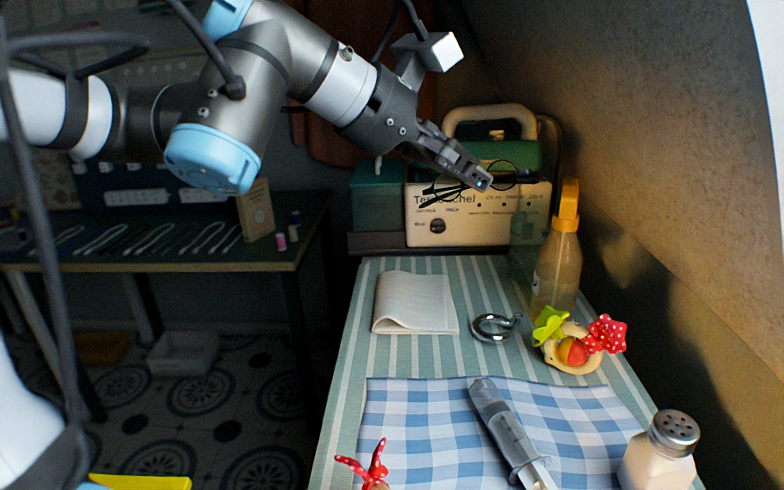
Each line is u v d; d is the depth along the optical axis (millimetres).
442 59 344
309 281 1925
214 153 255
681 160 458
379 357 556
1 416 143
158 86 289
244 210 1200
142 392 1683
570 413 453
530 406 466
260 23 288
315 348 1941
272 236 1283
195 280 1944
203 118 258
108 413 1567
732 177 370
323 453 421
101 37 161
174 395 1672
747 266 402
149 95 282
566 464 394
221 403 1635
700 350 552
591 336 476
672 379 619
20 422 153
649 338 693
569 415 450
